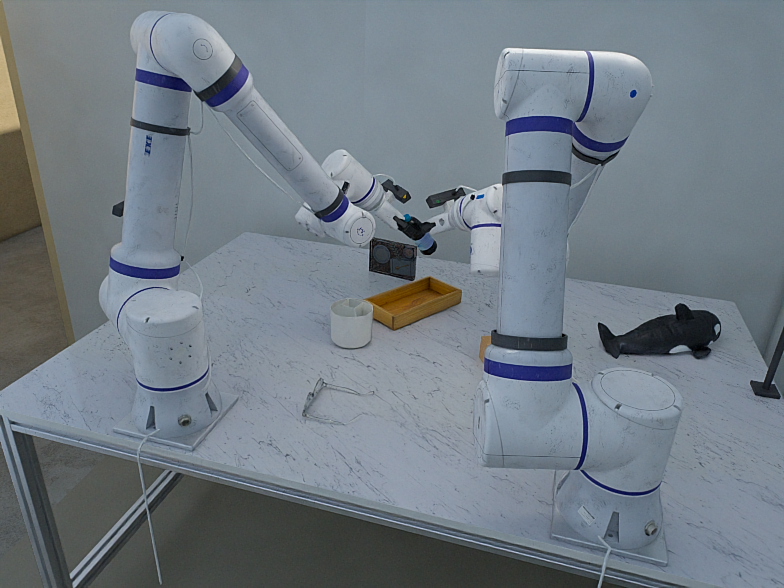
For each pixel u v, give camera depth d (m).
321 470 1.296
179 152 1.364
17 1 2.558
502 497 1.244
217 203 2.719
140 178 1.343
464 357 1.732
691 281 2.340
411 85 2.299
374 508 1.232
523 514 1.204
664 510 1.228
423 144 2.380
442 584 2.118
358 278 2.198
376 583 2.112
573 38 2.099
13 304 3.874
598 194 2.293
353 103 2.382
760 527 1.196
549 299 1.052
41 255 4.599
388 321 1.858
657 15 2.010
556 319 1.063
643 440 1.039
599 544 1.128
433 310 1.951
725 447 1.414
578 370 1.692
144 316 1.266
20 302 3.902
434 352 1.751
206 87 1.222
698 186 2.195
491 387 1.077
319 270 2.250
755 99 2.039
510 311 1.069
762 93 2.027
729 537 1.171
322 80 2.375
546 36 2.117
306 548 2.235
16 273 4.294
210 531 2.290
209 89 1.223
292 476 1.276
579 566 1.161
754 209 2.180
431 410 1.501
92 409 1.456
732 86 2.041
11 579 2.073
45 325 3.648
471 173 2.380
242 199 2.679
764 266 2.251
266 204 2.660
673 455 1.382
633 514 1.107
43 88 2.698
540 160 1.035
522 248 1.052
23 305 3.867
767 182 2.134
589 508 1.131
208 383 1.385
